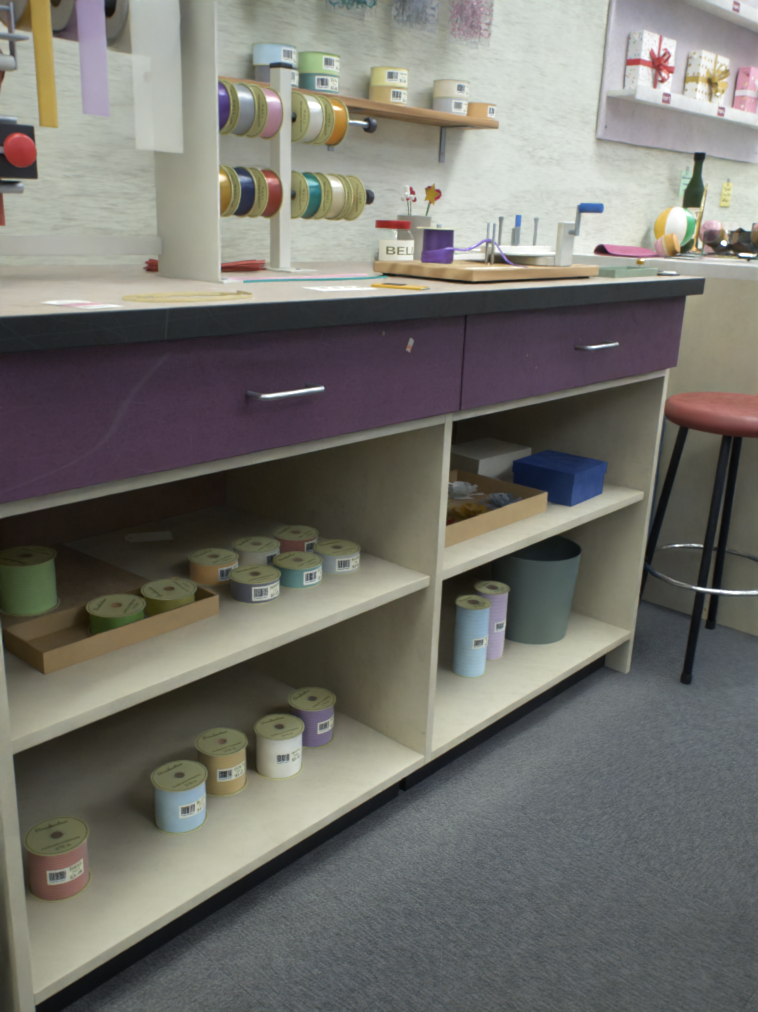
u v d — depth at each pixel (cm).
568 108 242.6
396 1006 124.9
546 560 218.5
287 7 170.9
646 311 180.2
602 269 175.9
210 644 126.2
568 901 145.2
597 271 170.5
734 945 137.9
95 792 149.1
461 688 186.3
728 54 297.3
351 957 132.7
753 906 146.0
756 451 232.1
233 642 127.0
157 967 129.7
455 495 194.0
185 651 123.9
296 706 162.2
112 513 167.0
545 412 218.8
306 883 146.7
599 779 177.0
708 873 152.9
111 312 92.0
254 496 179.8
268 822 143.5
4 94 137.7
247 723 170.6
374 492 157.9
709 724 198.1
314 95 154.2
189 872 132.2
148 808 145.7
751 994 129.4
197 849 136.9
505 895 145.9
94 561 152.3
